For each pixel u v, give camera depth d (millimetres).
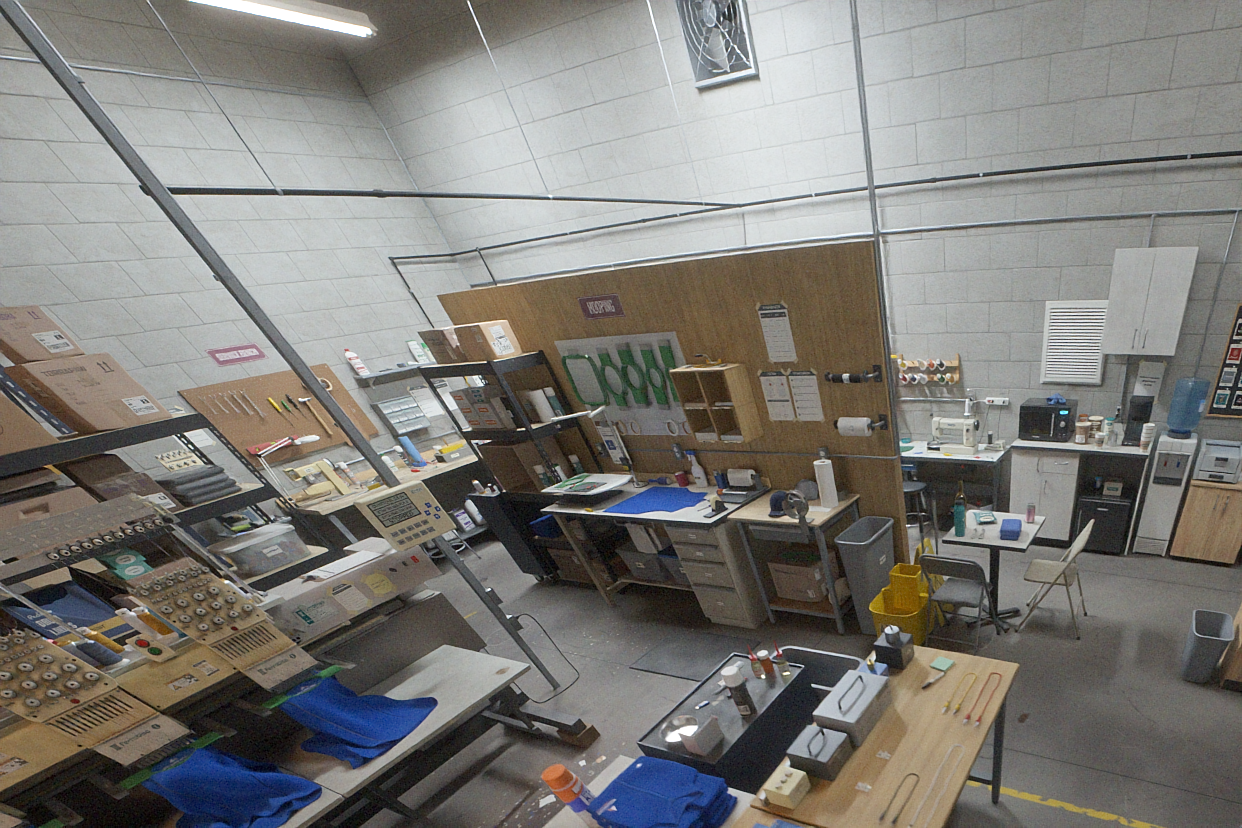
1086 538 3116
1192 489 4012
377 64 3927
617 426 3657
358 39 3832
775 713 1963
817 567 3639
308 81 3825
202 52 3356
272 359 4114
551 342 3363
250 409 4070
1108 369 3967
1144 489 4559
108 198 3209
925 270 3873
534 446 3828
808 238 3943
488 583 4996
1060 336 3899
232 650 1798
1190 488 4012
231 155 3609
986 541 3193
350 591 2190
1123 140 3009
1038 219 3415
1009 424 4543
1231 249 3210
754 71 3266
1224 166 2947
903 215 3655
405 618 2500
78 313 3237
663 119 3653
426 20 3612
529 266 4844
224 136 3554
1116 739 2969
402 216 4571
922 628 3503
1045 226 3445
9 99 2809
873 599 3589
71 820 1530
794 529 3231
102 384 2278
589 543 4225
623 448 3818
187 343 3691
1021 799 2696
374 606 2284
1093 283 3595
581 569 4591
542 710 3152
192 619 1702
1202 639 3024
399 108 4127
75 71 2966
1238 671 3099
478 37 3600
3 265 2951
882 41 3015
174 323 3610
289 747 2146
